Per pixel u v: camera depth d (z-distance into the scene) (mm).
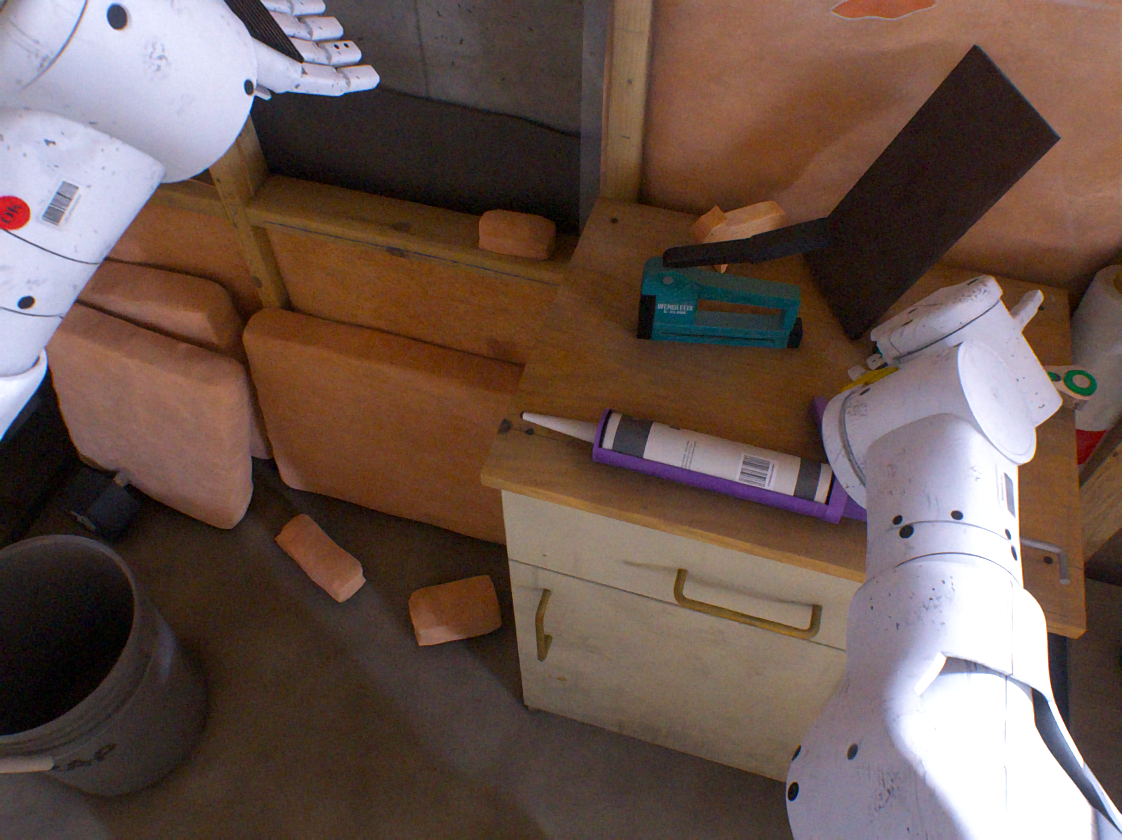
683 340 960
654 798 1435
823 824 364
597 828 1407
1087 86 865
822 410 883
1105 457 1181
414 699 1529
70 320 1479
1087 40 828
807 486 798
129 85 295
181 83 310
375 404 1515
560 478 857
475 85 1208
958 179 857
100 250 335
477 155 1297
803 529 826
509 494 899
